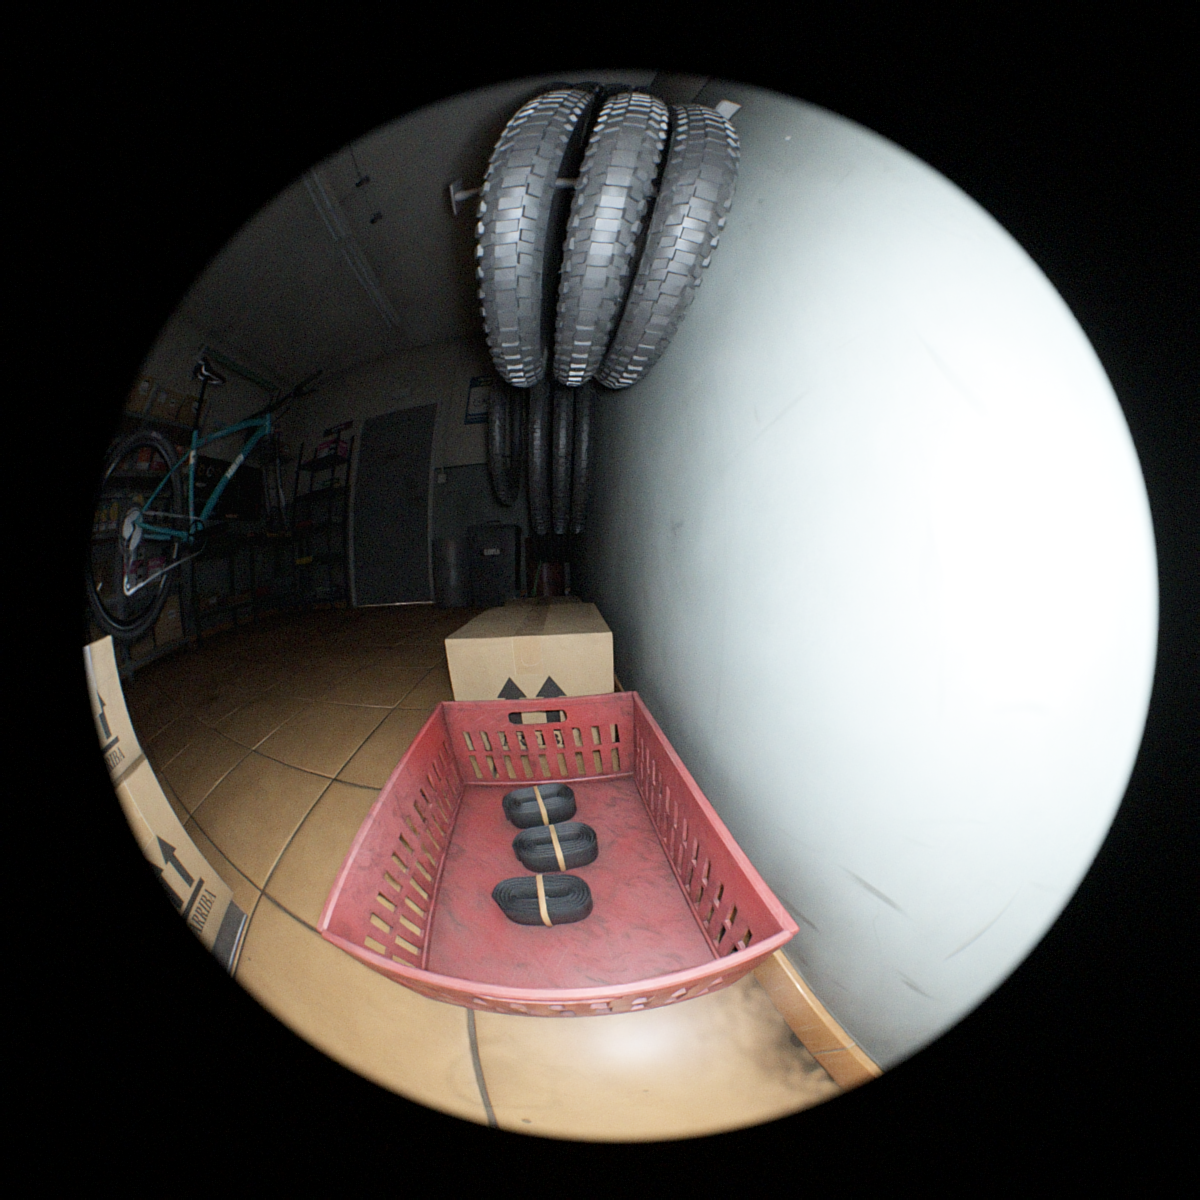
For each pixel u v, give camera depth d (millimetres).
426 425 2450
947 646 75
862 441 108
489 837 334
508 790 444
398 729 586
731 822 239
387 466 2425
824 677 151
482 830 345
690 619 339
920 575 89
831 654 146
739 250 125
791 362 137
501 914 209
